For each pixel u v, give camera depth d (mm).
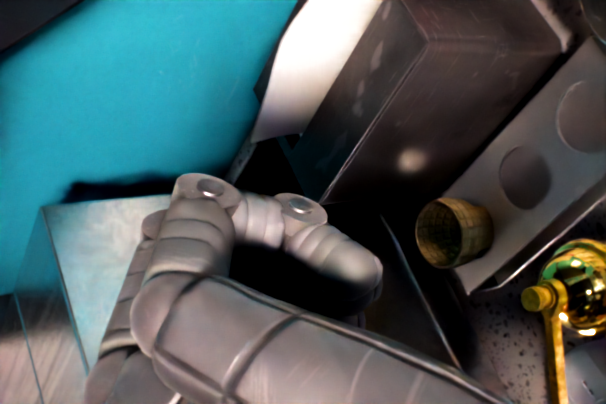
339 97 632
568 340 655
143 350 132
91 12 633
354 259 163
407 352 122
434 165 699
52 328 610
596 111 610
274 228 166
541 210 615
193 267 136
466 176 678
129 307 153
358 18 605
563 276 406
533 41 610
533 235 624
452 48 565
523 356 696
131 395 132
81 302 578
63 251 596
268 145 854
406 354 122
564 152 593
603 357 586
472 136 683
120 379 135
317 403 116
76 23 637
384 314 690
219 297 126
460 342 707
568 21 626
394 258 733
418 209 791
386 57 581
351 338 122
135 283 160
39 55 651
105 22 648
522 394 701
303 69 633
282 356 119
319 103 676
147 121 779
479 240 647
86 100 719
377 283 169
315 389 117
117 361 140
